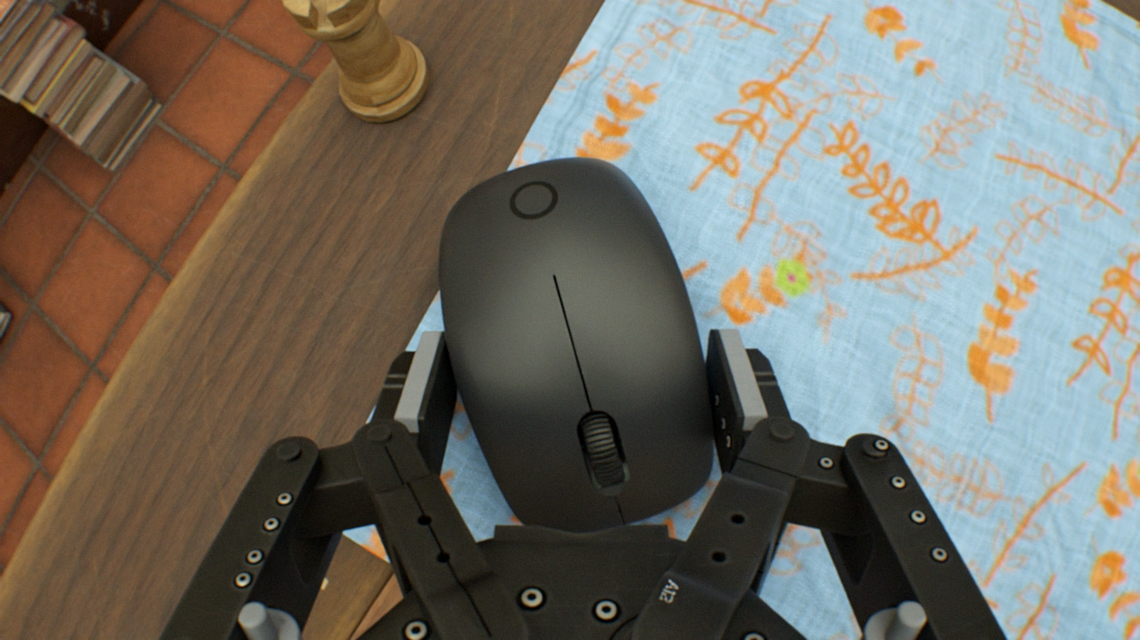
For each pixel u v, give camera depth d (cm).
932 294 18.7
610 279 16.1
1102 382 17.5
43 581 19.3
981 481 17.4
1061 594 16.3
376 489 12.7
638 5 21.7
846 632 16.9
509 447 16.5
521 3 22.3
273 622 10.8
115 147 107.3
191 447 19.8
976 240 18.9
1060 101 19.6
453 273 17.1
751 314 19.1
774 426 13.7
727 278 19.4
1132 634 15.7
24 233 109.4
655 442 16.4
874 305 18.8
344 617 18.3
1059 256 18.5
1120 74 19.7
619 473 16.2
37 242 108.6
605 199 17.1
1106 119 19.3
